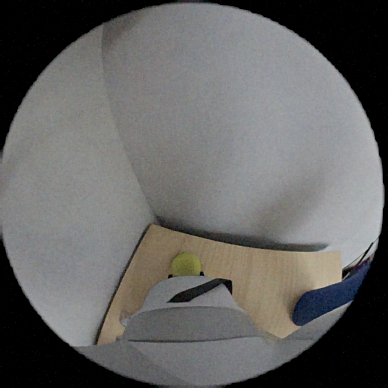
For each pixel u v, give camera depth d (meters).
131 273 0.158
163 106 0.092
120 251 0.167
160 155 0.139
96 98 0.075
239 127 0.088
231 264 0.162
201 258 0.174
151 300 0.058
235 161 0.114
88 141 0.090
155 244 0.196
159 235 0.209
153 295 0.064
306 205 0.113
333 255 0.102
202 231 0.252
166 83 0.074
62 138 0.058
